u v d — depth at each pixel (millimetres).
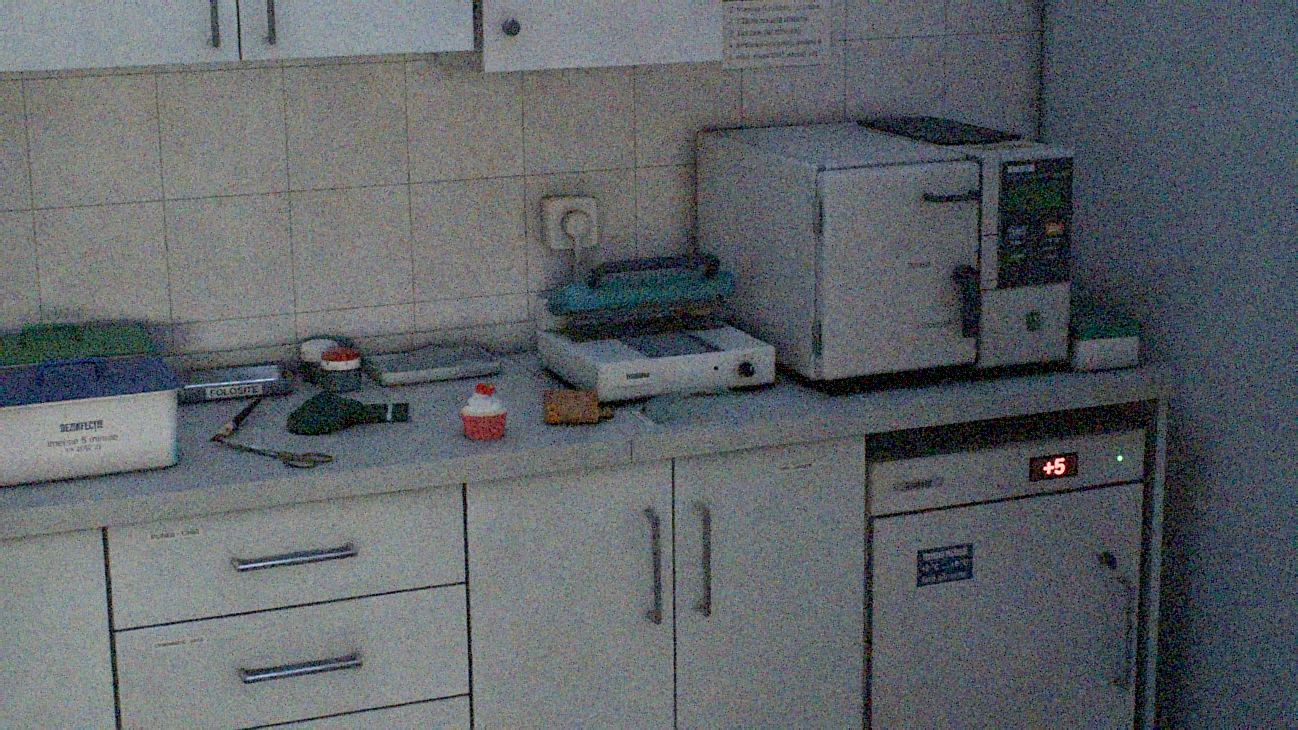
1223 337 3542
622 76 3672
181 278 3463
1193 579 3685
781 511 3279
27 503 2861
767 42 3754
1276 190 3379
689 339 3447
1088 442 3496
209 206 3455
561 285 3709
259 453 3087
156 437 2998
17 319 3380
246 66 3431
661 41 3402
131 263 3428
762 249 3501
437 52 3521
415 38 3192
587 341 3449
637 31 3383
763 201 3480
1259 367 3462
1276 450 3442
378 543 3046
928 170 3327
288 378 3411
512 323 3684
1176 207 3627
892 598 3418
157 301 3456
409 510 3053
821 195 3282
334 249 3547
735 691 3314
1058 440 3478
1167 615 3767
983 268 3401
